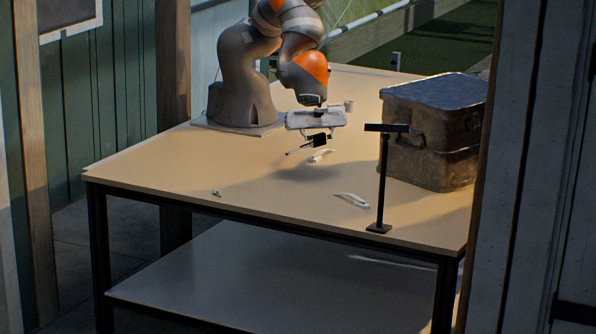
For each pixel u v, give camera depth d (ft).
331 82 16.419
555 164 7.520
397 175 12.719
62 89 16.777
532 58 7.281
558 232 7.780
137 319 14.220
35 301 13.739
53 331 13.854
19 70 12.296
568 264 7.855
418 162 12.448
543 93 7.338
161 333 13.897
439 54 27.204
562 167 7.524
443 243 11.124
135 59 18.354
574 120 7.377
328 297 13.410
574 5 6.993
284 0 12.626
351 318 12.925
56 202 17.392
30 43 12.343
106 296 13.384
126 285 13.566
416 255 11.234
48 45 16.209
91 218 12.950
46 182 13.282
